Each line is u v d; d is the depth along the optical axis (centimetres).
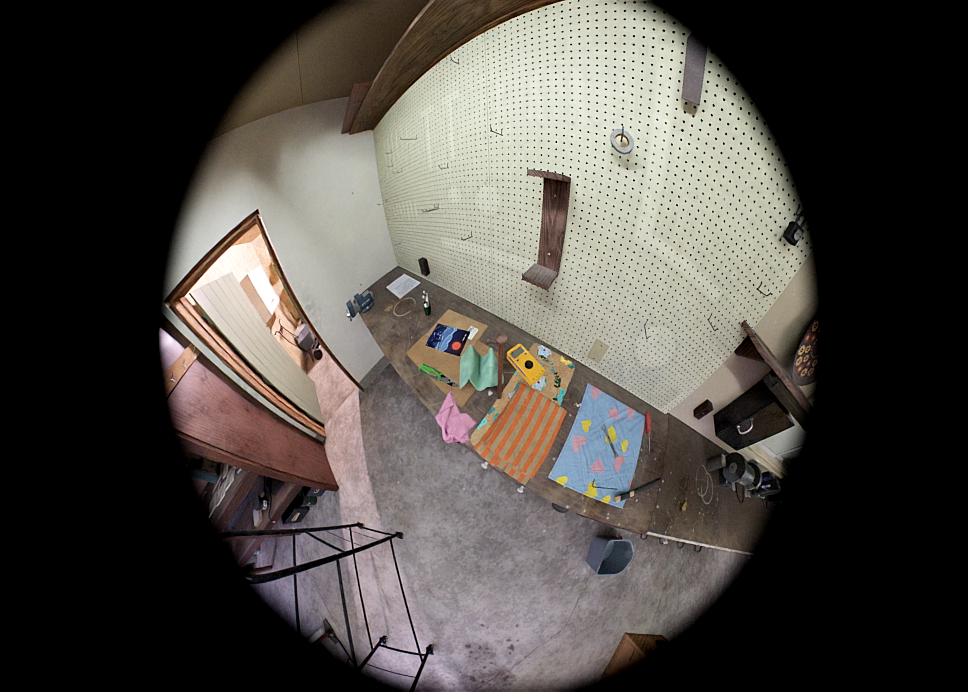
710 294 17.7
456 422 60.8
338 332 114.4
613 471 41.2
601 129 19.4
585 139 24.7
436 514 87.1
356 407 144.5
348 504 69.0
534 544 67.1
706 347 23.2
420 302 110.0
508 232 63.5
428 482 106.7
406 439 131.1
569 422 59.3
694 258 19.3
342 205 74.6
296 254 54.8
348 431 123.5
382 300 115.3
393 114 41.8
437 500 96.3
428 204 78.9
